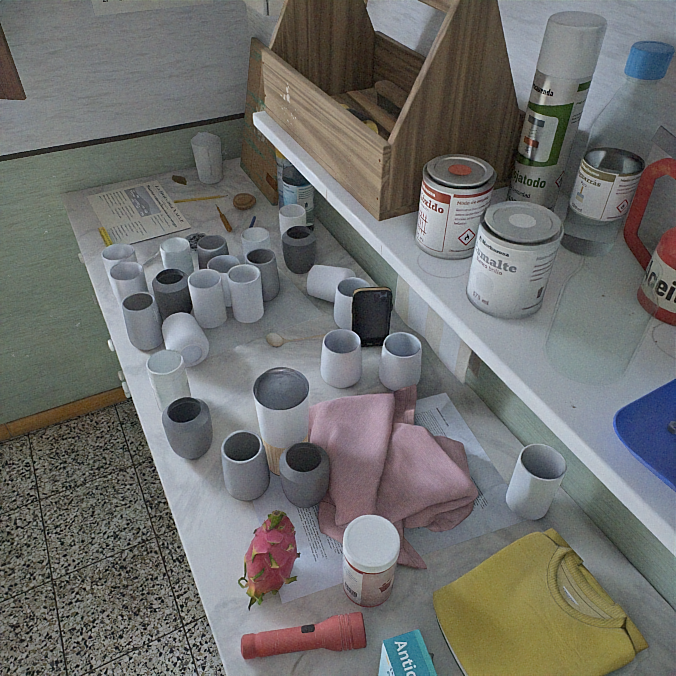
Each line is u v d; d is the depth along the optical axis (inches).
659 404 21.66
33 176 67.79
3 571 73.37
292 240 56.14
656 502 19.15
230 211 67.51
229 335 52.40
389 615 34.98
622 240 29.97
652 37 26.46
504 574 34.41
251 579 34.61
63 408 88.76
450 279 27.61
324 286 53.90
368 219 31.36
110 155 70.08
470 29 26.80
